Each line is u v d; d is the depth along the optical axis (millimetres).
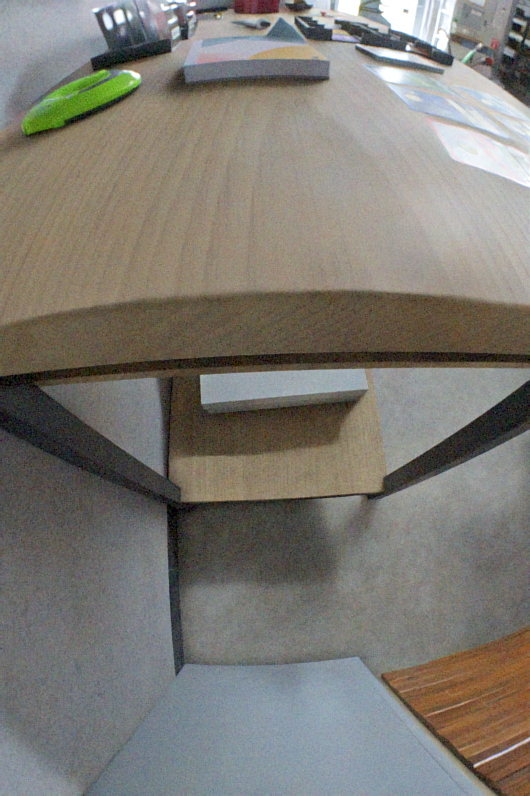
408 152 134
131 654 486
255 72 171
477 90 217
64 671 286
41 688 232
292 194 116
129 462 498
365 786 240
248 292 99
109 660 404
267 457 835
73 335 108
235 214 112
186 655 797
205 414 872
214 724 452
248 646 811
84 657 340
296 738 399
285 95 160
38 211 121
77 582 376
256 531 926
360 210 113
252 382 812
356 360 269
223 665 789
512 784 150
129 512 599
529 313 102
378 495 857
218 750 361
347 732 400
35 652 248
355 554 900
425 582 863
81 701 293
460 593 843
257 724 456
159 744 360
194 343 120
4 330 99
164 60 222
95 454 386
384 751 319
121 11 168
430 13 1629
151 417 778
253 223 110
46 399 286
